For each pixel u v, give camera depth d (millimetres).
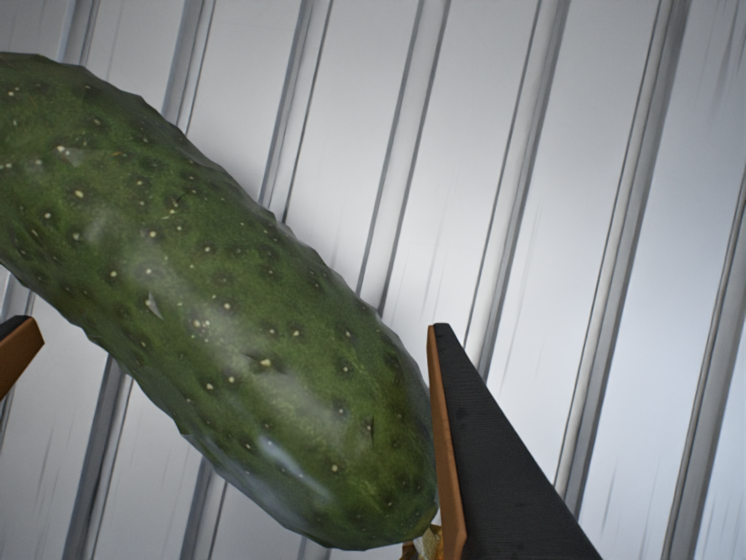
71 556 190
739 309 182
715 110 182
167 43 186
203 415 101
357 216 184
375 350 107
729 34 182
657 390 181
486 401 90
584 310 182
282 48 185
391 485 98
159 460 185
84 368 186
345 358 100
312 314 101
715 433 182
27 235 102
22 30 188
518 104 185
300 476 96
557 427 182
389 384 104
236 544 184
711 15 182
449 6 184
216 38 186
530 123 195
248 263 101
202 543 197
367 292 196
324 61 185
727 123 181
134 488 185
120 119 107
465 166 183
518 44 183
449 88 184
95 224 98
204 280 97
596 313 194
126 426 186
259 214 115
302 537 184
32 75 106
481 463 78
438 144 184
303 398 95
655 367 181
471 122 184
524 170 189
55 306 114
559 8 191
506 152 184
